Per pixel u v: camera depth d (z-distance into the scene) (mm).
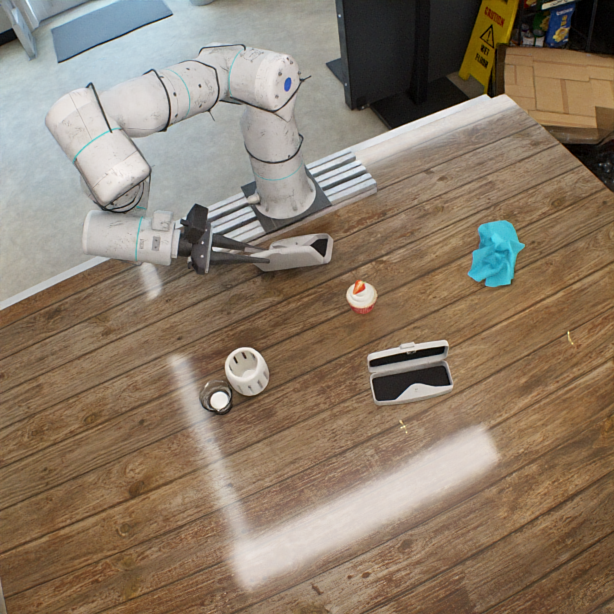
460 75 2894
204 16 3639
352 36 2498
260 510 1038
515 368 1124
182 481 1089
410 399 1100
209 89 1007
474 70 2774
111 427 1175
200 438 1136
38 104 3353
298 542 996
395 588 927
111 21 3815
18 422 1209
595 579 878
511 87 2131
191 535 1027
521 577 904
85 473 1123
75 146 825
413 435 1080
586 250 1256
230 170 2726
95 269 1429
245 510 1042
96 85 3356
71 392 1236
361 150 1533
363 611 913
